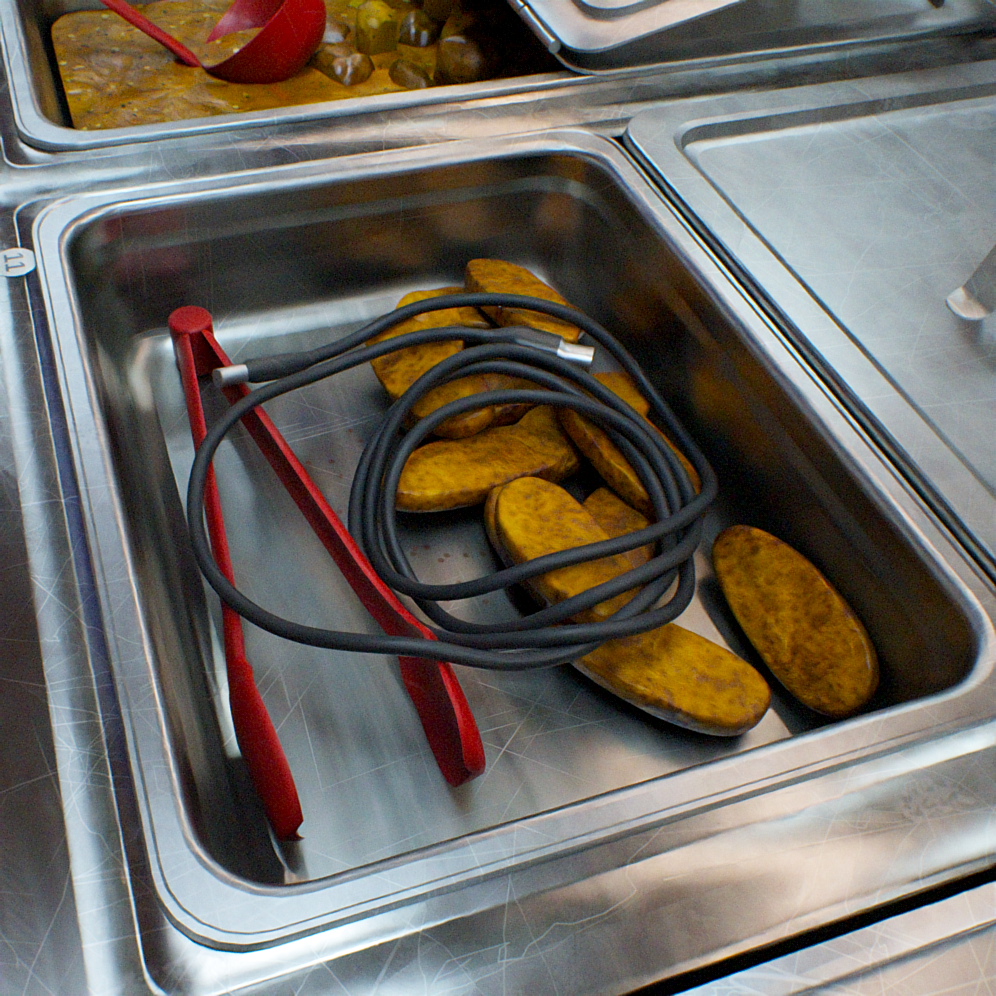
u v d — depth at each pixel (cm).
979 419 35.6
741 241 40.4
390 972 23.1
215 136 44.9
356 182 43.4
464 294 42.1
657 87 49.2
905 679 32.3
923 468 32.9
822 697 33.5
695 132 46.1
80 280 40.6
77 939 23.3
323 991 22.8
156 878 23.9
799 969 21.9
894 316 39.0
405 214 45.2
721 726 32.6
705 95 48.8
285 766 27.7
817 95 47.9
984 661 28.8
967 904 23.0
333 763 33.0
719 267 39.8
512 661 30.0
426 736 33.7
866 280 40.4
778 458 36.8
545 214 47.2
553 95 48.4
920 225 42.9
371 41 63.9
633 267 43.6
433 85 61.9
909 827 25.8
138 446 40.4
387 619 34.3
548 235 47.8
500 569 38.2
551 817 25.4
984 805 26.3
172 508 39.3
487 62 59.8
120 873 24.3
